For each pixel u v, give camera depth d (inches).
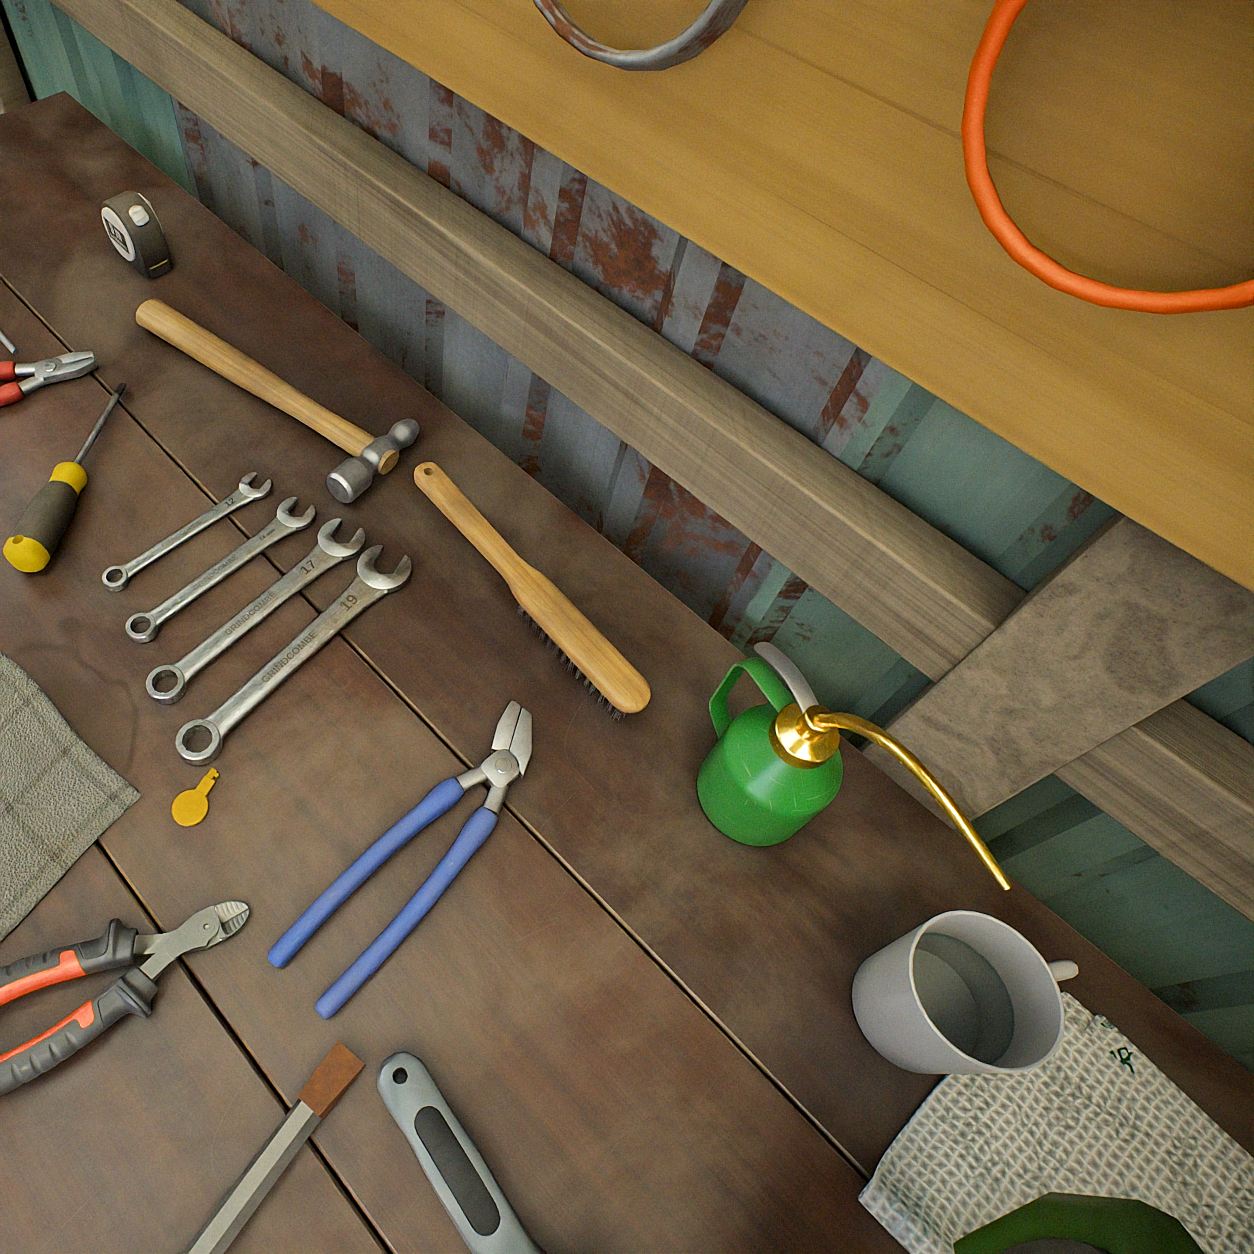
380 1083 20.28
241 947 22.37
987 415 16.26
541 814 24.53
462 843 23.36
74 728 25.32
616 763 25.39
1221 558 14.70
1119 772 19.68
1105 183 12.97
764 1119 20.76
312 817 24.21
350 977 21.58
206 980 21.93
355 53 28.50
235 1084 20.79
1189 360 13.44
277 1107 20.57
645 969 22.43
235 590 27.95
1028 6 12.51
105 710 25.65
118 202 33.89
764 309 22.33
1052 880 25.41
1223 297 11.80
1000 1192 19.93
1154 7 11.61
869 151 15.17
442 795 23.99
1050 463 15.89
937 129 14.19
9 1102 20.43
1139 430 14.49
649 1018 21.83
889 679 26.18
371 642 27.19
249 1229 19.33
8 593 27.60
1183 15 11.46
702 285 22.79
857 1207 19.93
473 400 35.01
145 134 43.70
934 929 20.97
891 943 21.49
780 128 16.12
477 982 22.13
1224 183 12.05
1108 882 24.52
